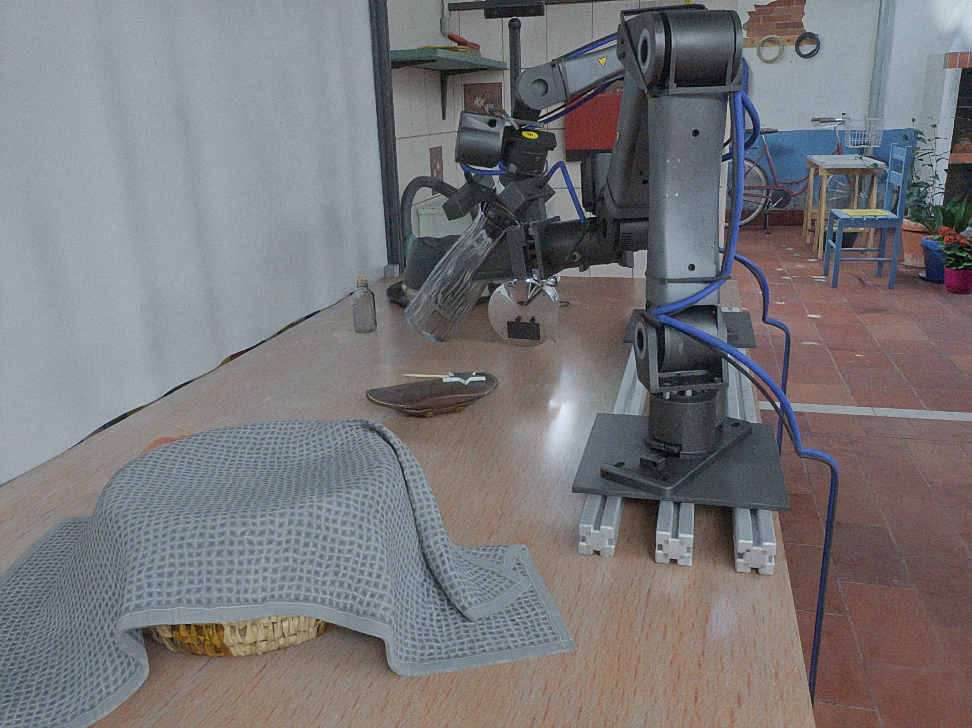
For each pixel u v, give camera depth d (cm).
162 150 108.8
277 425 70.1
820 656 170.8
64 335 93.7
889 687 161.2
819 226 584.8
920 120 694.0
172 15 110.5
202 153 119.1
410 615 58.5
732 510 73.3
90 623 55.4
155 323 109.5
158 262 109.7
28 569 68.5
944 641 174.1
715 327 74.2
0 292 84.1
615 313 147.1
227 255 126.2
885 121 703.8
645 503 76.9
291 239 146.0
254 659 56.6
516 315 126.0
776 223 751.7
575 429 95.0
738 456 77.8
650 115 73.0
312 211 151.8
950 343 381.3
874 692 159.9
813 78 707.7
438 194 269.7
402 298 162.4
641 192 85.8
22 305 87.0
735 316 128.3
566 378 112.9
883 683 162.3
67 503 80.8
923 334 397.5
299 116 145.3
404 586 59.5
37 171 89.2
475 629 58.6
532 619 59.3
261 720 50.9
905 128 701.4
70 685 53.4
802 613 185.2
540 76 108.4
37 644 58.2
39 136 89.5
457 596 59.7
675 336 73.8
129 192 103.0
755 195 712.7
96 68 96.2
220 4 120.1
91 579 56.4
